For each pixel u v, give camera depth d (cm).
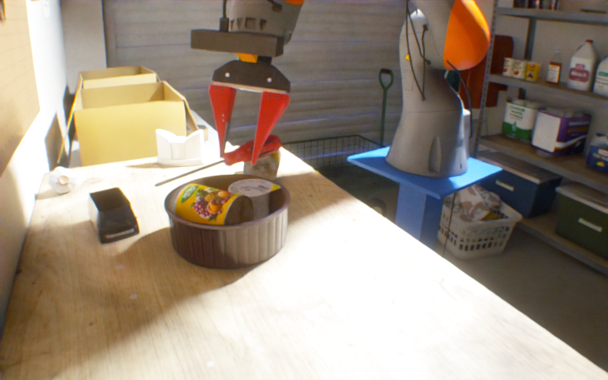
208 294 52.6
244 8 55.7
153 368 40.2
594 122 225.9
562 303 179.0
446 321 48.2
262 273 57.5
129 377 38.8
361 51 281.0
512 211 217.7
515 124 251.3
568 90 201.3
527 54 259.3
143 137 109.0
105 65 196.2
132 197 79.9
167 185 86.1
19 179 66.6
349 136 270.8
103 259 58.8
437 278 56.8
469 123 116.8
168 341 44.1
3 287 47.6
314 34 260.9
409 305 51.3
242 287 54.3
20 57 66.5
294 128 275.6
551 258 217.0
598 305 176.0
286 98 58.8
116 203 73.0
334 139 293.7
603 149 197.6
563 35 233.9
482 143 257.4
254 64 59.0
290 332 46.5
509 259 217.0
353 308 50.7
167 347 43.2
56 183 77.8
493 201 225.8
